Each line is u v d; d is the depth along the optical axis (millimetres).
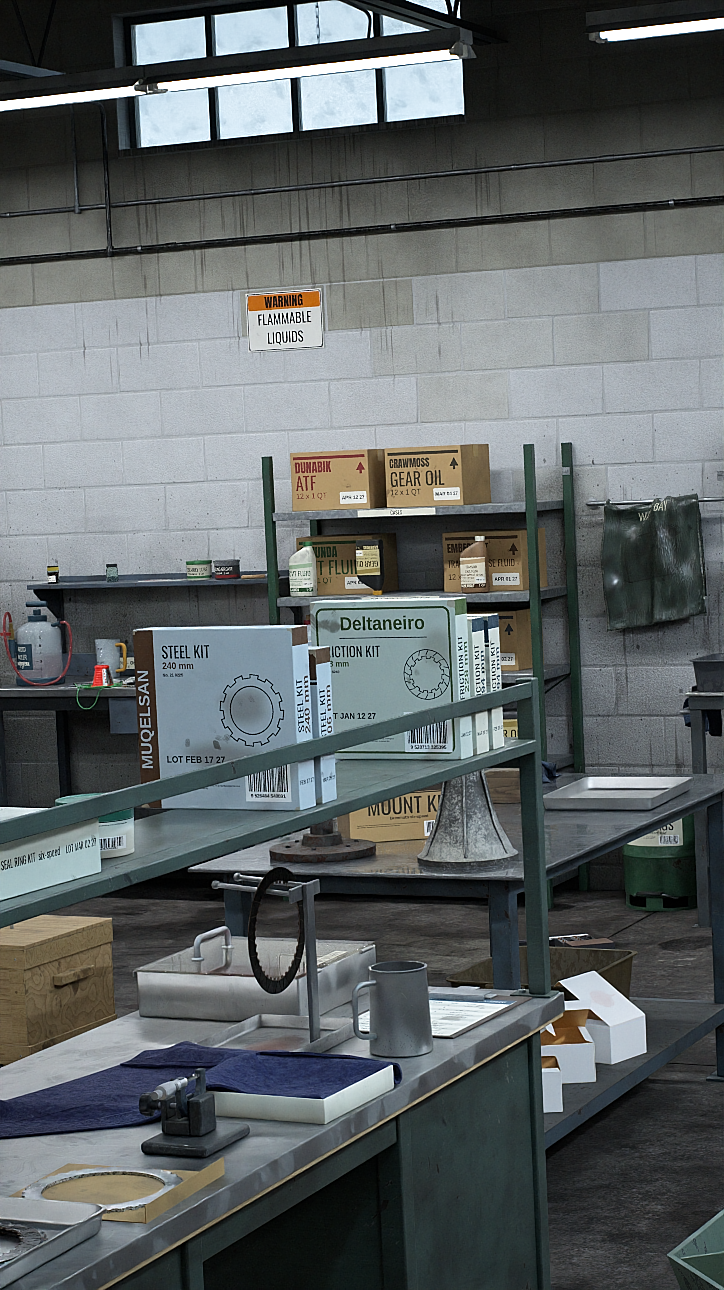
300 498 10858
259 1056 3888
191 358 11454
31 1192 3331
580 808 6945
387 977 4006
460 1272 4122
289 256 11219
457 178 10873
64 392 11731
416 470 10641
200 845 3325
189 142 11344
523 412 10837
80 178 11608
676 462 10587
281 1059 3876
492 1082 4250
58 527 11801
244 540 11418
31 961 7895
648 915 10231
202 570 11289
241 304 11331
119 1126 3659
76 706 11149
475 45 10792
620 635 10742
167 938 10212
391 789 3839
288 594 11241
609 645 10765
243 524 11415
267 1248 4015
